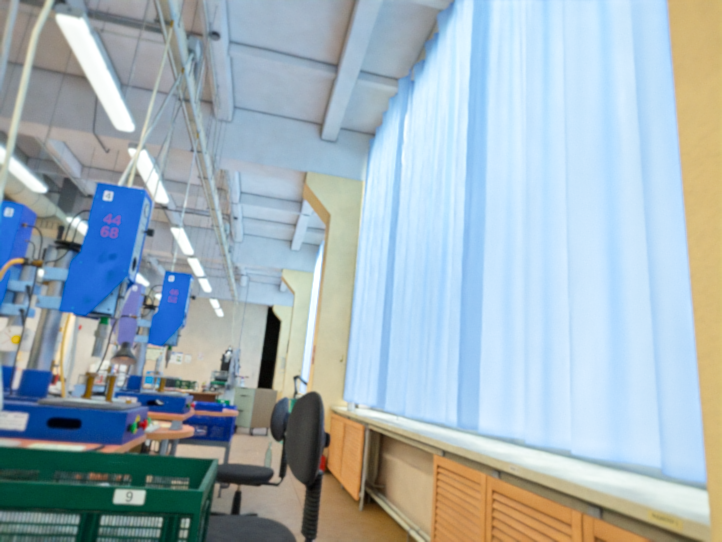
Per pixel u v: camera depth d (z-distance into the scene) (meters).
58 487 0.845
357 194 6.731
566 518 1.448
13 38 5.681
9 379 2.076
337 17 4.902
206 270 16.525
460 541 2.121
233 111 6.655
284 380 11.742
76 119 6.156
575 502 1.493
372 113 6.528
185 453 6.175
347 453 4.713
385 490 4.337
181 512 0.878
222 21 4.790
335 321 6.257
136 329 3.827
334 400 6.028
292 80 5.981
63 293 1.746
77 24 2.727
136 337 3.227
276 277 17.005
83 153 8.577
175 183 9.420
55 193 10.216
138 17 5.158
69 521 0.906
